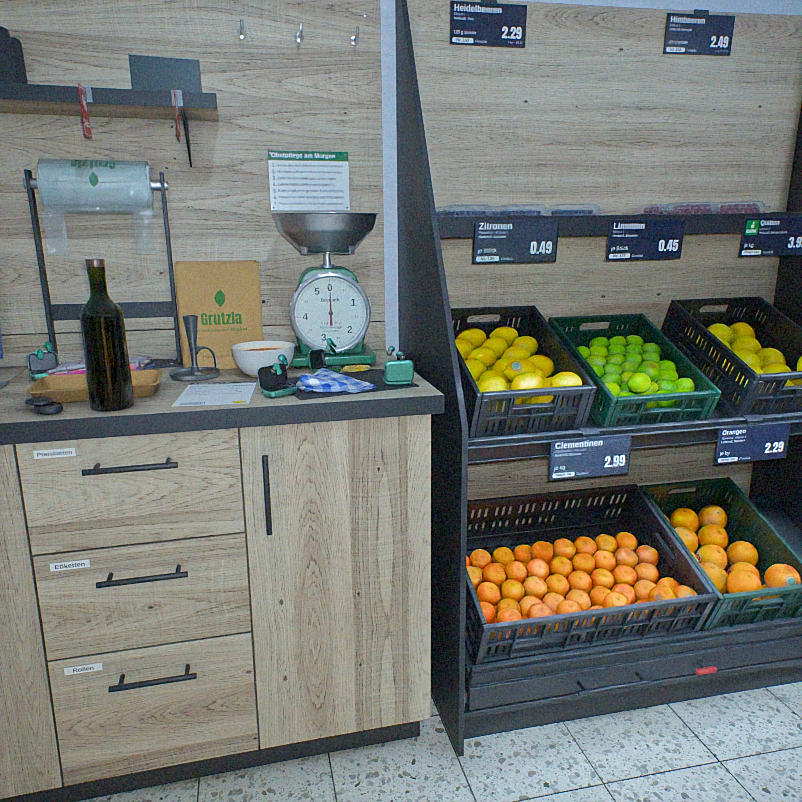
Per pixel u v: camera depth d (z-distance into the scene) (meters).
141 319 1.785
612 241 1.694
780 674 1.881
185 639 1.424
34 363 1.608
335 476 1.414
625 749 1.660
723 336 2.008
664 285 2.078
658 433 1.710
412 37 1.745
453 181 1.856
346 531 1.449
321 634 1.494
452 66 1.784
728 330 2.015
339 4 1.716
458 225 1.598
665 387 1.739
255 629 1.455
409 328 1.834
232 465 1.358
